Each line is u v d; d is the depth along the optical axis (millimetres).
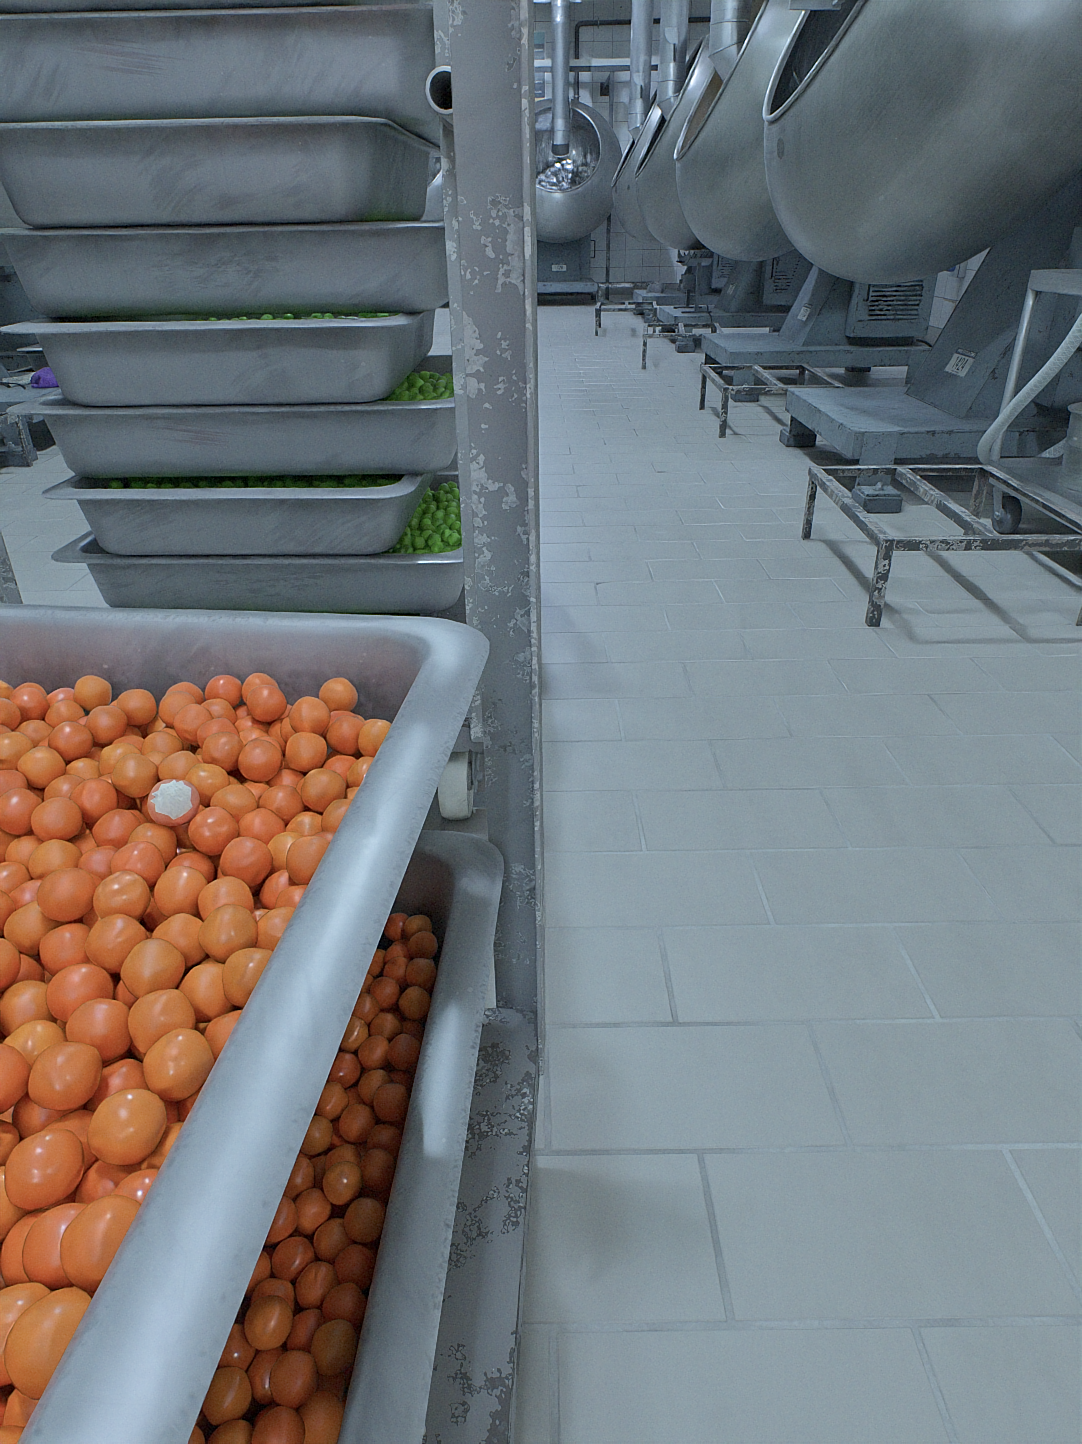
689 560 2287
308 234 993
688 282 6051
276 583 1194
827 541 2404
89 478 1175
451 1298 533
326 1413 353
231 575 1189
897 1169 817
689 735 1511
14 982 308
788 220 2663
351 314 1461
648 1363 682
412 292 1025
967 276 5477
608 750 1472
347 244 997
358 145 934
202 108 945
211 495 1076
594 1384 670
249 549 1144
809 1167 820
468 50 426
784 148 2511
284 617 483
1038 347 2653
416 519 1391
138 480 1217
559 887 1171
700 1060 927
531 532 500
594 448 3432
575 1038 954
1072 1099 879
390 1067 525
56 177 948
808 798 1341
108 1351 168
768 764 1427
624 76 9534
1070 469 2212
